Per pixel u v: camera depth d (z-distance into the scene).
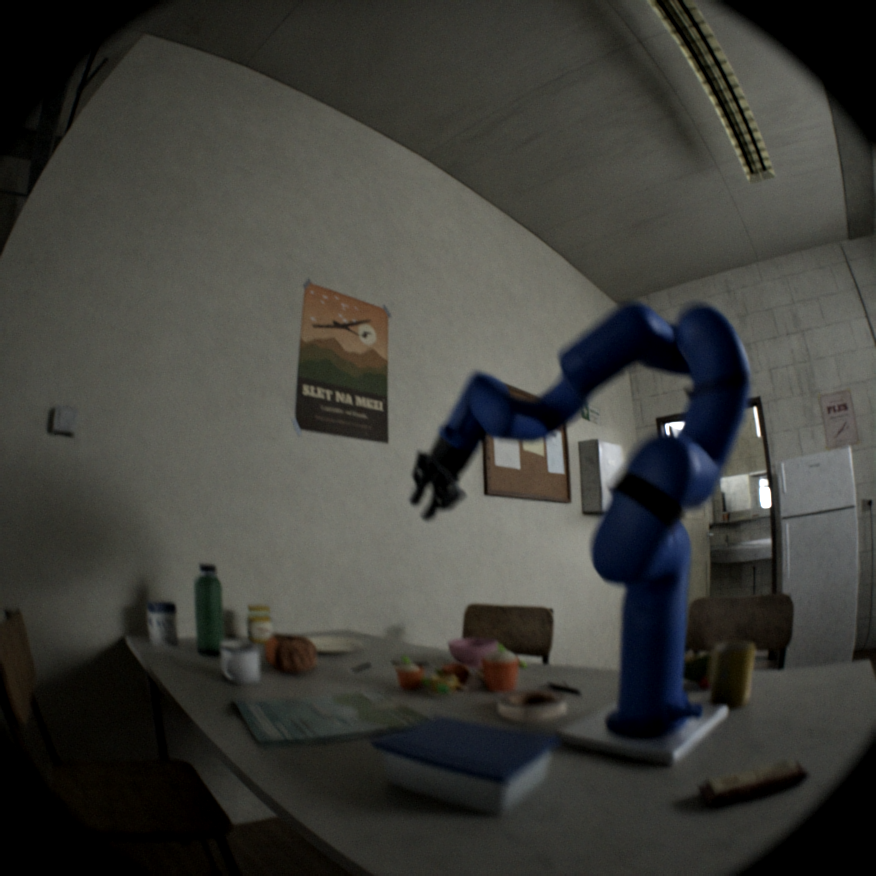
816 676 0.565
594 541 0.573
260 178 1.648
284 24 1.390
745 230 2.764
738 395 0.518
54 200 1.020
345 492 1.748
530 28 1.466
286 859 0.960
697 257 3.219
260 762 0.478
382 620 1.758
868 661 0.523
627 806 0.353
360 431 1.841
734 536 5.324
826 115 1.445
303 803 0.387
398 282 2.123
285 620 1.477
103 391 1.162
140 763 0.777
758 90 1.497
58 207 1.035
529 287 2.972
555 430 0.834
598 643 2.917
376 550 1.801
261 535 1.480
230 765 0.470
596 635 2.908
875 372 2.351
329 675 0.971
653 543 0.512
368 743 0.587
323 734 0.599
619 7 1.251
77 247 1.101
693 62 1.348
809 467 2.265
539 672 0.987
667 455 0.509
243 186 1.587
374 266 2.032
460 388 2.304
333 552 1.665
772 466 2.957
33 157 1.504
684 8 1.041
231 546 1.397
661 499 0.503
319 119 1.913
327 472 1.707
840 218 2.279
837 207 2.180
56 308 1.052
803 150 1.806
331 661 1.112
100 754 0.895
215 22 1.269
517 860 0.285
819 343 2.728
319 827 0.339
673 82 1.644
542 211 2.905
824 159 1.798
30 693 0.556
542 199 2.777
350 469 1.781
